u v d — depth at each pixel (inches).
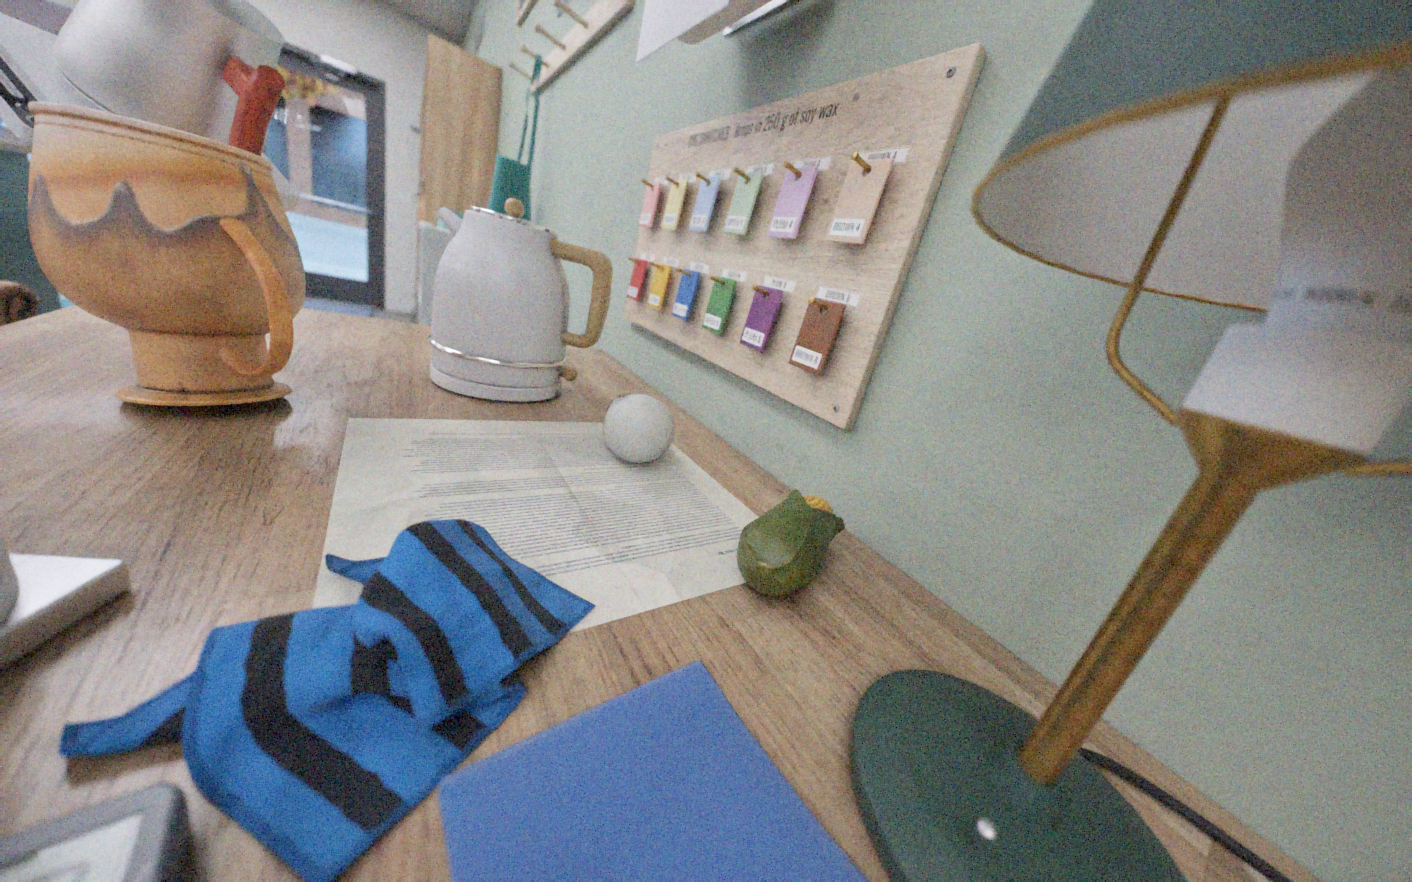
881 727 8.51
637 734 7.63
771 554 11.50
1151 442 10.76
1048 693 11.72
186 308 12.64
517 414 20.78
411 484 13.37
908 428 15.97
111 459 11.16
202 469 11.67
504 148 85.99
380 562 9.46
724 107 25.67
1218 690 9.82
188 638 7.55
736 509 17.20
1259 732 9.34
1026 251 8.69
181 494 10.64
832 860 6.59
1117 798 8.31
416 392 20.22
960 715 9.01
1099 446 11.56
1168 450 10.52
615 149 39.27
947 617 13.88
